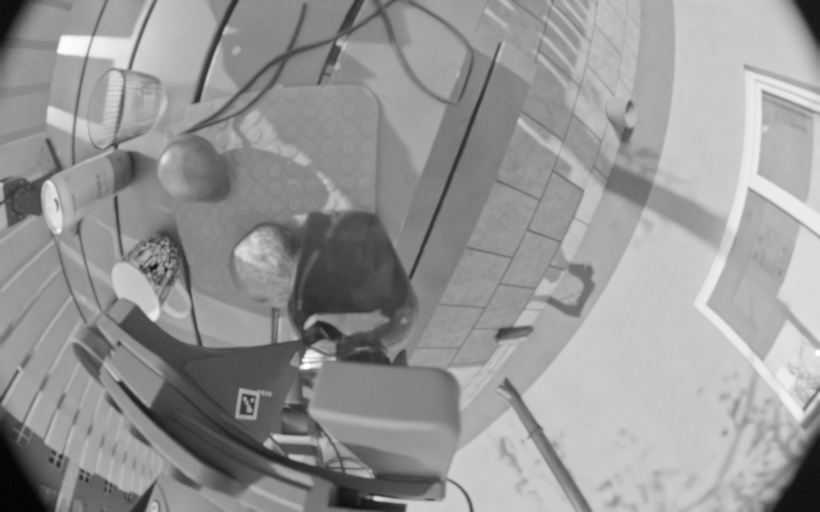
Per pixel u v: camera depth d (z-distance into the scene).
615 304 1.209
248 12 0.159
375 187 0.297
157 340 0.051
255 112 0.217
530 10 0.798
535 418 1.472
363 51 0.223
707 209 0.675
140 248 0.179
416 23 0.219
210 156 0.180
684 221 0.830
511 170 1.166
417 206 0.643
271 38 0.186
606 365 1.136
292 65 0.209
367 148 0.270
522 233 1.358
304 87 0.222
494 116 0.587
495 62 0.525
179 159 0.149
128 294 0.176
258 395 0.097
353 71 0.231
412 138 0.282
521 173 1.188
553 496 0.955
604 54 0.972
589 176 1.334
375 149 0.273
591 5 0.795
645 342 0.938
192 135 0.164
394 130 0.273
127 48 0.099
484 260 1.365
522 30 0.848
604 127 1.203
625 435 0.789
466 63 0.509
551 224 1.398
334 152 0.262
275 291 0.246
